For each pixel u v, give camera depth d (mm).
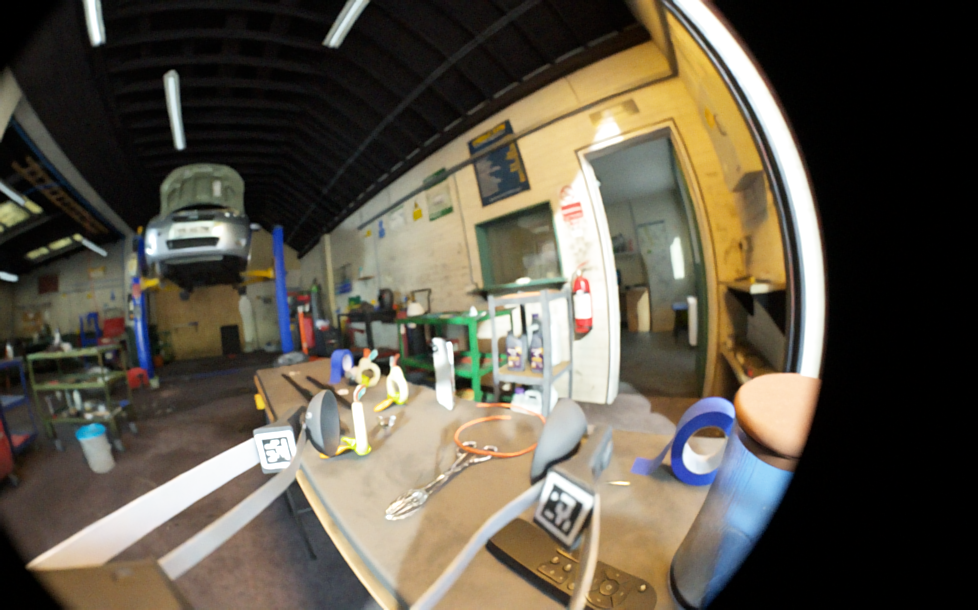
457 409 510
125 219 3652
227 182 3468
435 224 3098
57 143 1058
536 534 148
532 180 1955
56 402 1724
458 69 1882
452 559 156
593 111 1298
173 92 1758
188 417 2186
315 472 329
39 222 2128
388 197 3878
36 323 3337
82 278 4585
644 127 1008
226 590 452
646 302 2972
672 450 135
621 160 2160
